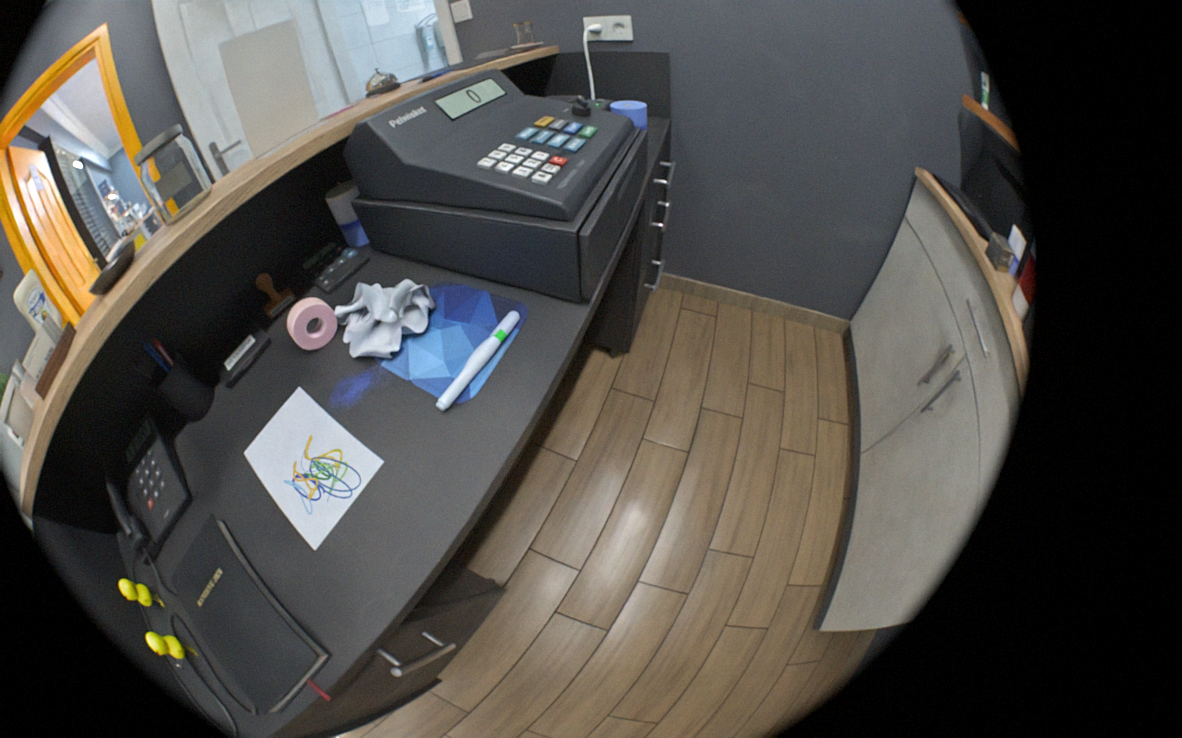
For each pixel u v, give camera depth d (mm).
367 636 146
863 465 454
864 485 402
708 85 754
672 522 692
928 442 202
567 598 597
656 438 904
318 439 309
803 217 808
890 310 549
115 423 255
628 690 310
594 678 373
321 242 637
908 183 438
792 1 408
